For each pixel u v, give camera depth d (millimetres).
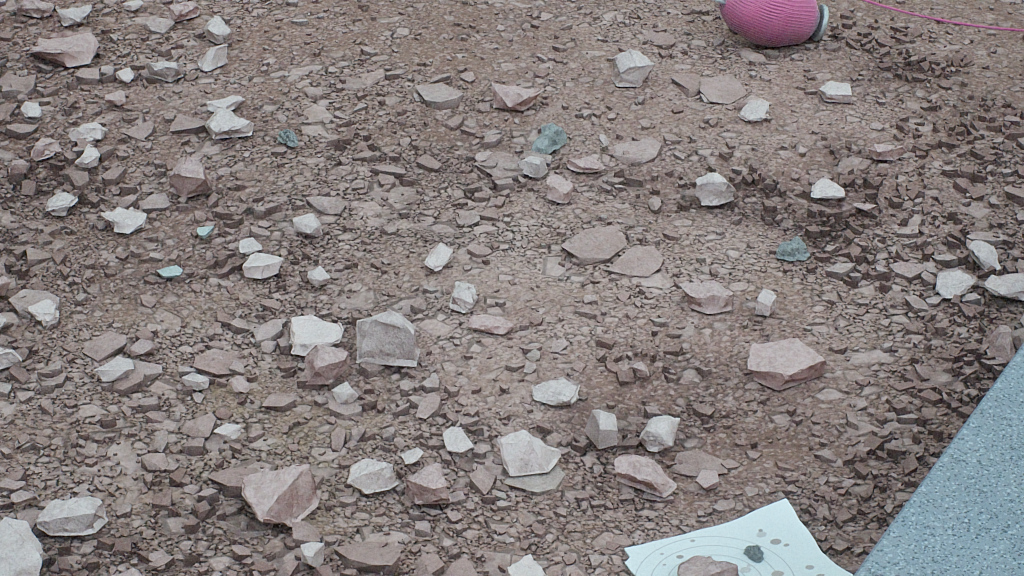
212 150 1779
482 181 1741
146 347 1529
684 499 1404
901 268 1627
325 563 1352
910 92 1867
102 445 1450
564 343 1541
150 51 1927
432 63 1905
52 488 1413
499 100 1830
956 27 1967
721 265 1635
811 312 1583
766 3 1896
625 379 1508
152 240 1660
